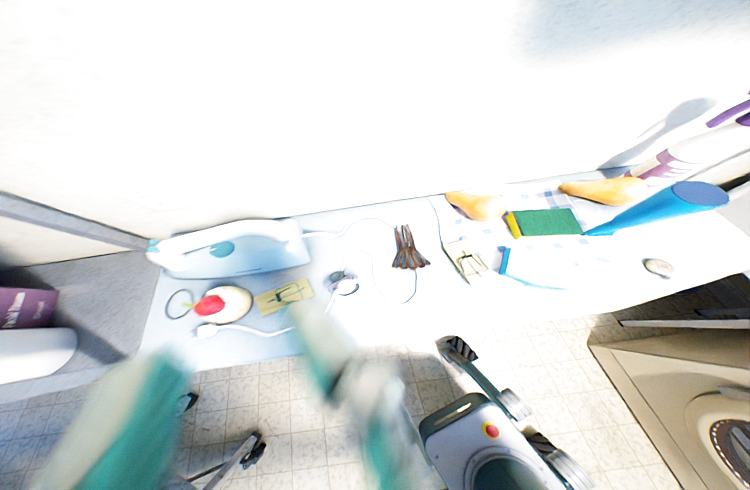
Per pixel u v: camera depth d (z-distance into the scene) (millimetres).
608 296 355
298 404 1027
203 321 390
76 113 228
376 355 1100
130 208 392
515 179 483
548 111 312
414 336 350
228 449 967
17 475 983
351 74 229
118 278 492
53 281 503
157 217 431
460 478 558
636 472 834
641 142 416
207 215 449
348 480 887
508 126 329
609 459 856
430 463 619
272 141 296
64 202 353
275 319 381
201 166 321
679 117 363
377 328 360
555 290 366
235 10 172
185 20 173
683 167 366
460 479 557
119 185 326
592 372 995
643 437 878
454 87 258
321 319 62
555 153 411
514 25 207
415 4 183
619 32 226
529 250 404
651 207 293
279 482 901
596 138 386
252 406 1038
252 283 418
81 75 198
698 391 681
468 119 306
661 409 795
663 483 814
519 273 357
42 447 1026
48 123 233
